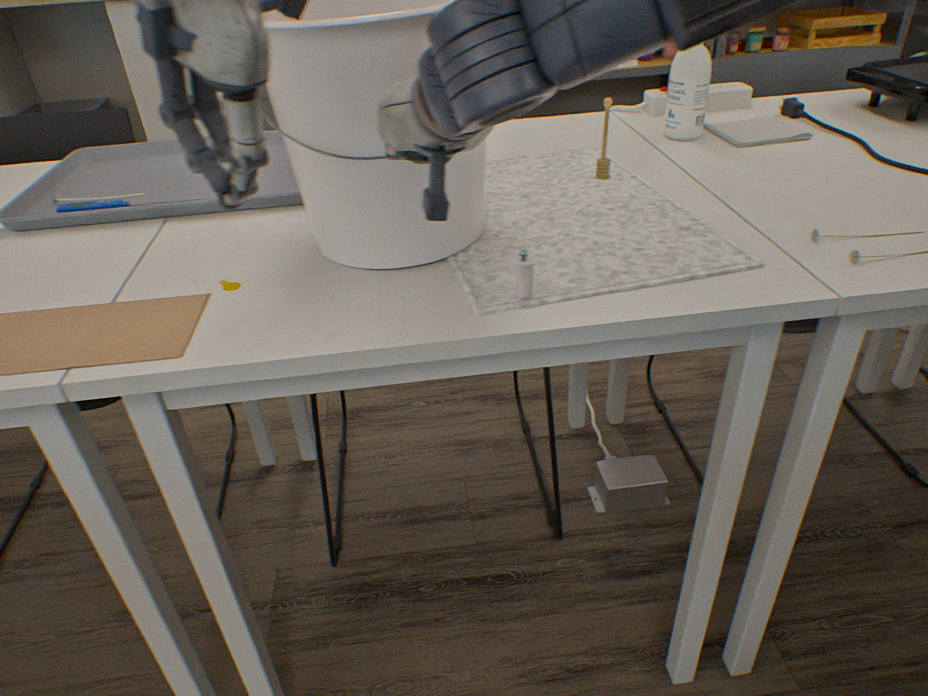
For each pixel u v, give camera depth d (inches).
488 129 20.57
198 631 48.26
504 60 14.57
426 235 29.16
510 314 26.22
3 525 58.08
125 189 41.35
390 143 20.70
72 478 27.94
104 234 35.56
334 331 25.91
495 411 67.29
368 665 45.33
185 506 29.53
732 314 25.74
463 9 14.41
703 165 39.18
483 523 55.18
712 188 36.08
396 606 49.06
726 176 37.46
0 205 40.37
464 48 14.67
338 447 64.09
